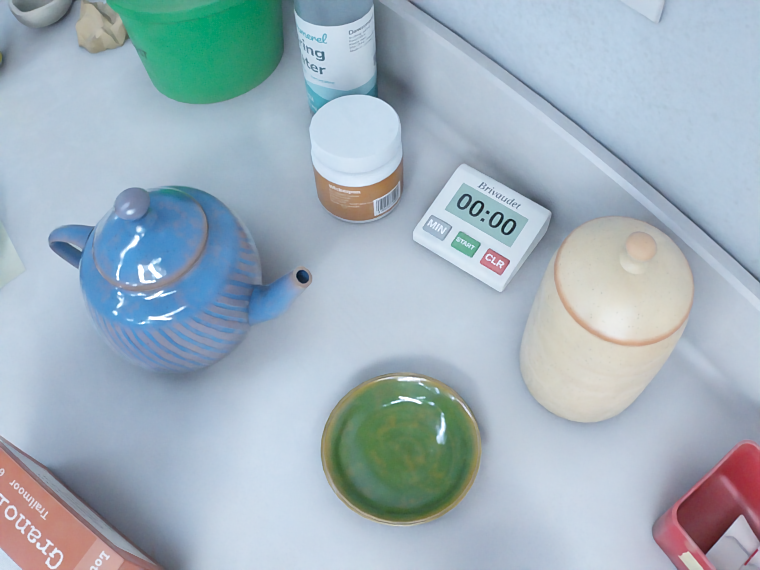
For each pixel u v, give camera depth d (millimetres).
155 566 424
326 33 539
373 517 455
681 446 490
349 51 559
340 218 593
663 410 504
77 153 652
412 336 543
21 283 581
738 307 450
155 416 518
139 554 423
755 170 396
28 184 637
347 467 487
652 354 400
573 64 481
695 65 388
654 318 385
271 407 519
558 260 414
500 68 542
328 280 570
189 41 593
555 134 514
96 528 380
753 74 355
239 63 639
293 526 475
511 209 561
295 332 549
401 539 468
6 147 664
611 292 387
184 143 650
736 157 404
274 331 550
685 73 399
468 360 532
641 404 508
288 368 534
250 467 497
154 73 651
